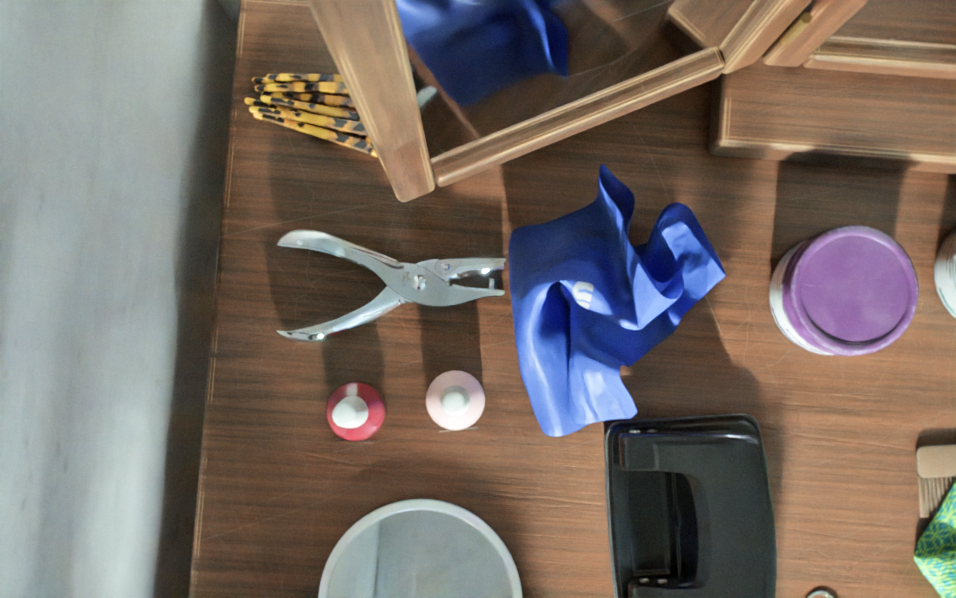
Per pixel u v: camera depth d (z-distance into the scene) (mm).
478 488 647
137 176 592
